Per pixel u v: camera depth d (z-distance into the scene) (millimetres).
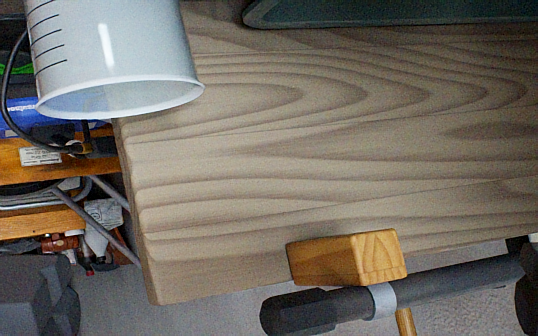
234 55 346
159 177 318
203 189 325
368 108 370
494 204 390
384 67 380
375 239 284
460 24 407
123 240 2566
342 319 280
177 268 313
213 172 329
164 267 311
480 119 399
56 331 105
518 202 397
